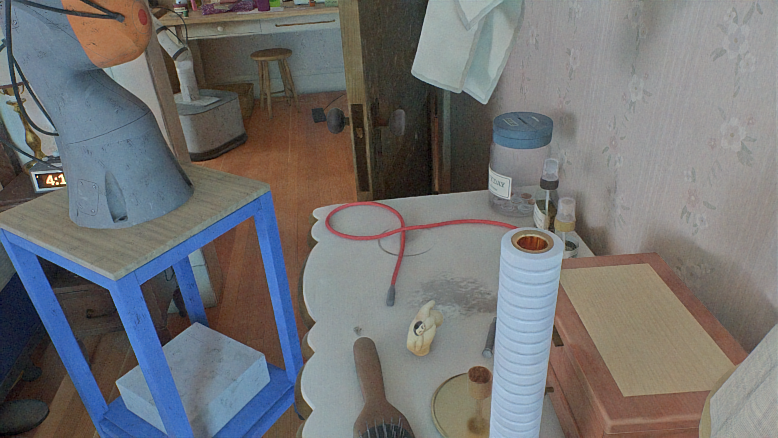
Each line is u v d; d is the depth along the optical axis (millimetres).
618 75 731
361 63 912
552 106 949
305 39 4128
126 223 999
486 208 915
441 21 485
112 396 1607
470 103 1465
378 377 569
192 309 1540
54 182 1378
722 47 541
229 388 1291
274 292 1262
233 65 4141
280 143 3376
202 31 3364
